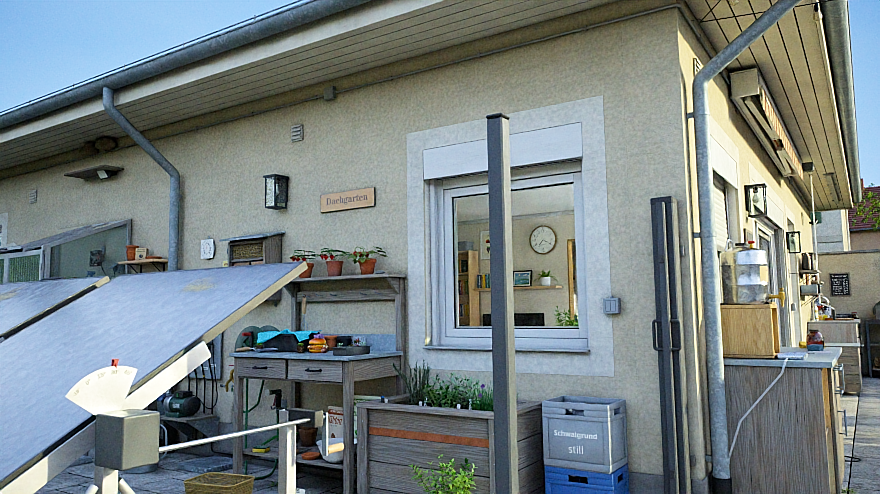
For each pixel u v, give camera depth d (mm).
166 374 1828
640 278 3507
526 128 3945
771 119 5028
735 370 3449
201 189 5603
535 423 3632
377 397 4143
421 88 4400
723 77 4605
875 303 10802
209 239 5462
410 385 4272
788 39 4254
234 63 4521
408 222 4376
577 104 3777
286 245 4992
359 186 4636
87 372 1952
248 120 5337
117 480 1648
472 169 4135
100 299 2665
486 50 4142
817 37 4229
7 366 2225
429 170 4316
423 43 4230
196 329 2015
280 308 4977
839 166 8172
